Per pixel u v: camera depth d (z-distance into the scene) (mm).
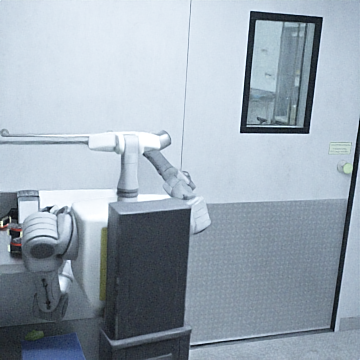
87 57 2377
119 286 1311
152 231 1315
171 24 2455
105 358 1382
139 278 1331
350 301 3209
